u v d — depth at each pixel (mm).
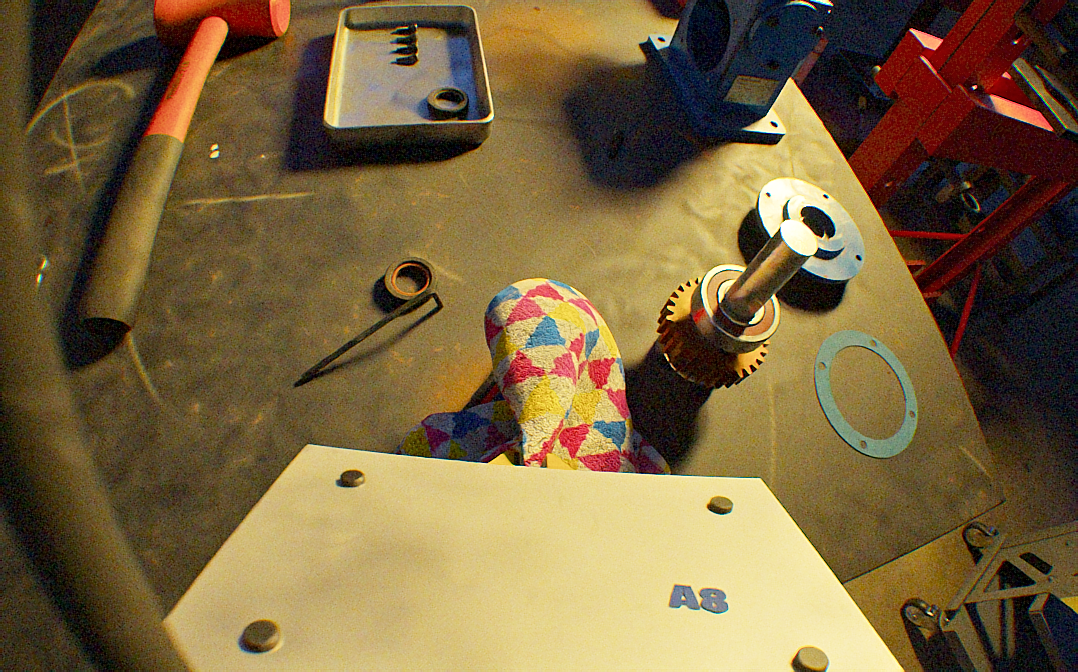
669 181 391
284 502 108
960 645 987
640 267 349
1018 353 1685
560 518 117
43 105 324
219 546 230
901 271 406
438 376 292
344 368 283
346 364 284
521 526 112
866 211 430
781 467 306
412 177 349
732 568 103
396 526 106
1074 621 847
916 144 767
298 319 290
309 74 380
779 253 219
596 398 263
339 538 99
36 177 294
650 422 303
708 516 122
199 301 282
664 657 78
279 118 354
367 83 378
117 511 224
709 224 379
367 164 347
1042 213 1100
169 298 279
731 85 402
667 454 296
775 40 354
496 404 262
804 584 98
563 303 248
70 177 300
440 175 353
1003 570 1131
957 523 311
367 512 110
